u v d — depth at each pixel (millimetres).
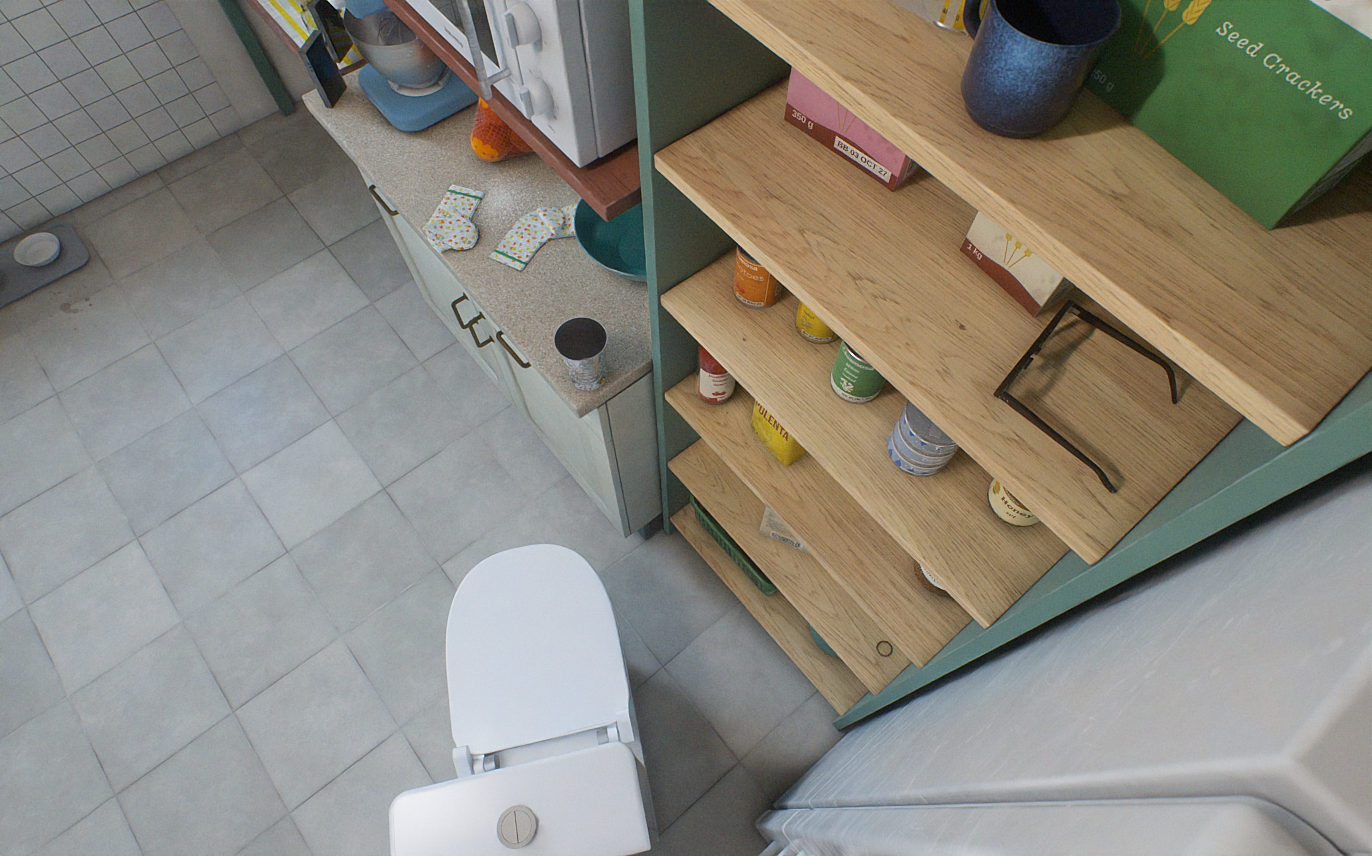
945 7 613
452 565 2124
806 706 1973
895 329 809
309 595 2082
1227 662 391
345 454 2268
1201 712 364
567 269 1460
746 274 1095
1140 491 731
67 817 1839
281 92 2798
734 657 2025
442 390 2368
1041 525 1012
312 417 2320
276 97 2799
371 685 1981
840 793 1086
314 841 1823
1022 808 446
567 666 1585
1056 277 762
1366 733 278
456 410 2338
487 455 2273
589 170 1023
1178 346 504
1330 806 270
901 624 1251
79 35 2325
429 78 1558
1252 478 513
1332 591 365
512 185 1550
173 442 2278
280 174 2748
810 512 1335
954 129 578
